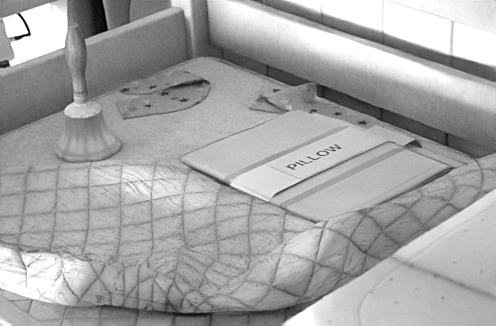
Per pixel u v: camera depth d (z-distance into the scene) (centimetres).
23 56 222.6
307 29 155.6
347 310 69.1
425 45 148.6
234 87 157.5
